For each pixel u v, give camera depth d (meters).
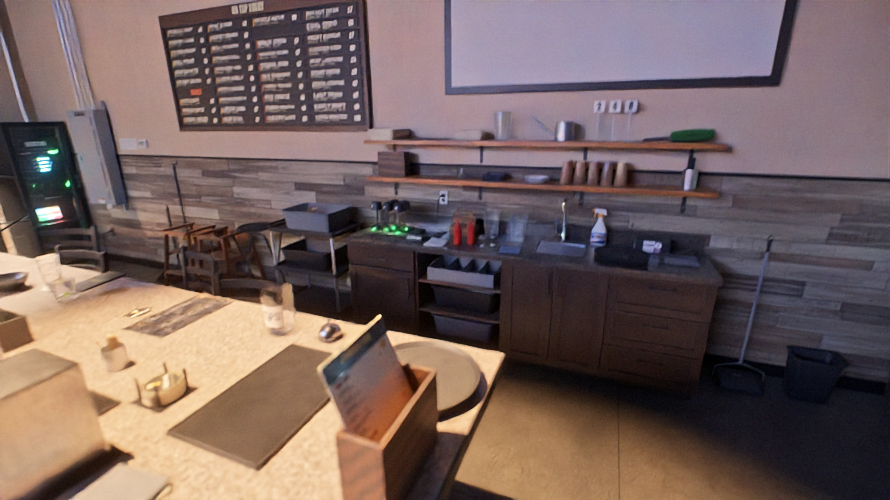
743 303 2.875
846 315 2.666
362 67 3.410
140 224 5.138
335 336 1.423
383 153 3.378
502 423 2.518
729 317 2.932
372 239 3.208
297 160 3.930
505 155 3.208
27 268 2.163
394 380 0.895
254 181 4.230
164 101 4.392
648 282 2.513
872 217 2.474
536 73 2.917
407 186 3.589
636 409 2.625
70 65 4.645
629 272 2.519
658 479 2.109
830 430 2.417
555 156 3.072
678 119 2.714
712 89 2.598
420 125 3.396
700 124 2.676
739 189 2.690
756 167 2.630
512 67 2.964
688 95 2.655
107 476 0.853
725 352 3.012
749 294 2.845
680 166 2.788
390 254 3.158
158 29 4.138
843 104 2.383
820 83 2.395
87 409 0.886
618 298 2.617
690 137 2.598
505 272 2.846
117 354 1.240
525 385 2.878
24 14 4.846
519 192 3.238
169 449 0.952
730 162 2.675
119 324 1.549
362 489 0.743
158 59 4.253
